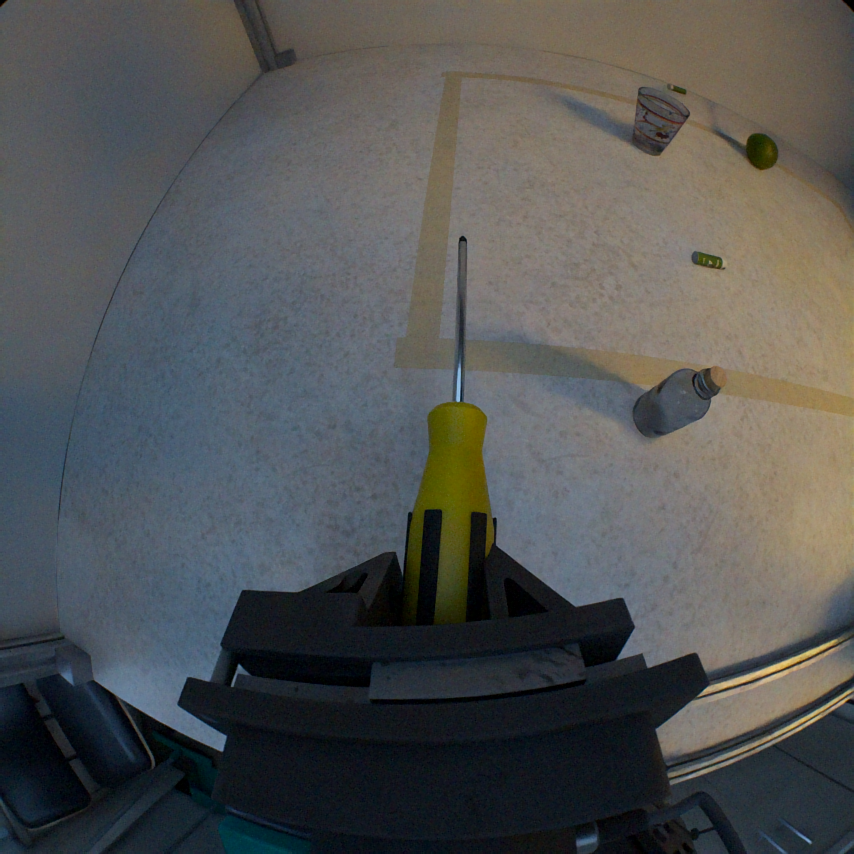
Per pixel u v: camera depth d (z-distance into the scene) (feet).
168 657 0.847
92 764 1.411
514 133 1.231
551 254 1.059
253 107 1.489
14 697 1.266
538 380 0.967
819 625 0.686
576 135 1.222
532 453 0.925
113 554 0.933
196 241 1.203
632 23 1.058
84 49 0.396
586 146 1.199
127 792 2.091
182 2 0.652
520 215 1.105
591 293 1.019
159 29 0.672
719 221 1.082
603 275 1.033
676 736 0.688
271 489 0.949
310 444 0.969
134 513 0.960
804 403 0.883
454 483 0.388
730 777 1.809
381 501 0.924
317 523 0.921
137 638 0.863
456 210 1.123
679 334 0.973
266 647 0.208
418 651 0.200
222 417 1.007
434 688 0.184
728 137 1.265
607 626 0.191
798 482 0.827
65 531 0.964
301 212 1.176
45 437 0.922
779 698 0.646
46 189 0.643
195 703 0.164
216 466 0.975
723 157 1.203
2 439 0.703
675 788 2.032
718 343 0.958
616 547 0.854
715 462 0.877
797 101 0.896
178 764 3.067
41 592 0.823
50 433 0.948
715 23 0.730
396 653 0.201
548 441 0.929
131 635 0.865
